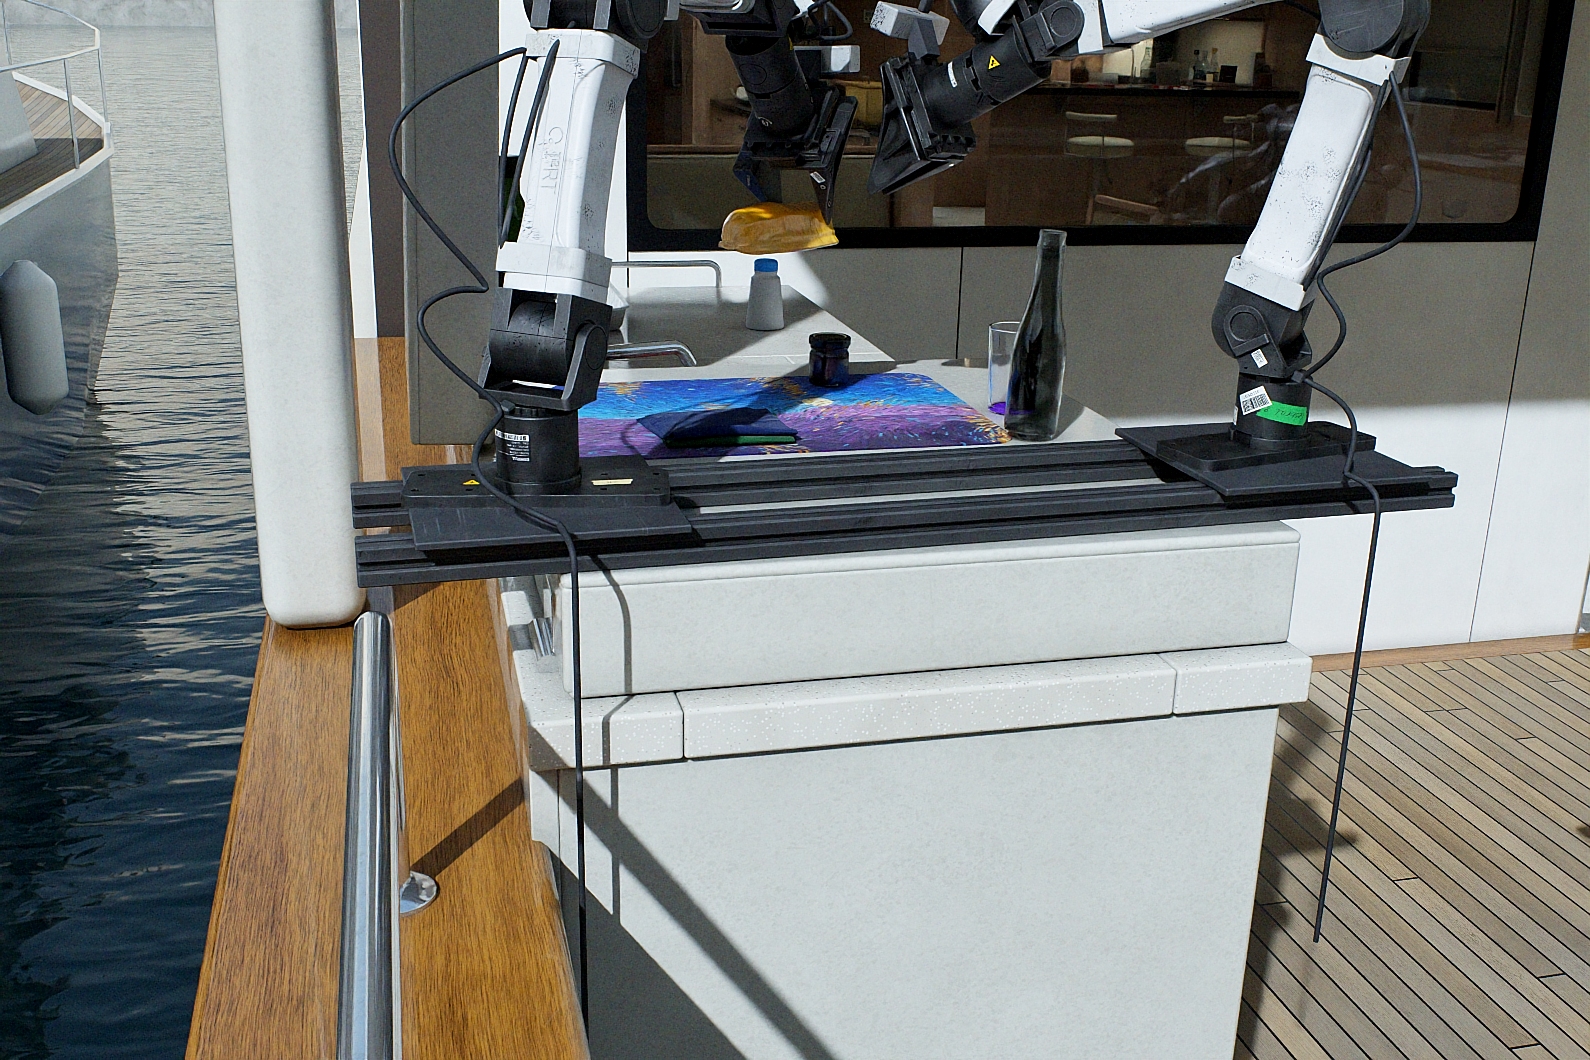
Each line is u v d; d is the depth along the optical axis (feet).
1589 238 11.467
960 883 4.236
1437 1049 7.418
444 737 4.415
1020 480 4.558
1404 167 27.067
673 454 4.790
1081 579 4.114
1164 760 4.274
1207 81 32.513
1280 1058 7.334
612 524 3.774
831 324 8.550
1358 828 9.446
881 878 4.170
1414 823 9.519
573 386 3.807
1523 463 11.935
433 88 3.746
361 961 2.067
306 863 3.755
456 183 5.611
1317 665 11.818
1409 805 9.736
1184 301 10.832
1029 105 29.577
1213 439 4.534
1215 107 30.486
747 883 4.075
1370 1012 7.688
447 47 5.464
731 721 3.884
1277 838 9.310
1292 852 9.157
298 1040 3.116
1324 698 11.247
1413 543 11.914
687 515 3.917
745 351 7.834
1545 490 12.063
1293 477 4.299
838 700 3.941
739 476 4.312
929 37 4.854
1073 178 30.231
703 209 18.769
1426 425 11.618
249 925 3.498
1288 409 4.414
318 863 3.757
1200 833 4.380
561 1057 3.089
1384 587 11.973
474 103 5.542
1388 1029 7.560
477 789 4.130
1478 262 11.302
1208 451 4.408
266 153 4.602
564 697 3.904
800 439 4.989
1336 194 4.229
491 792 4.117
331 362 4.841
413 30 5.423
